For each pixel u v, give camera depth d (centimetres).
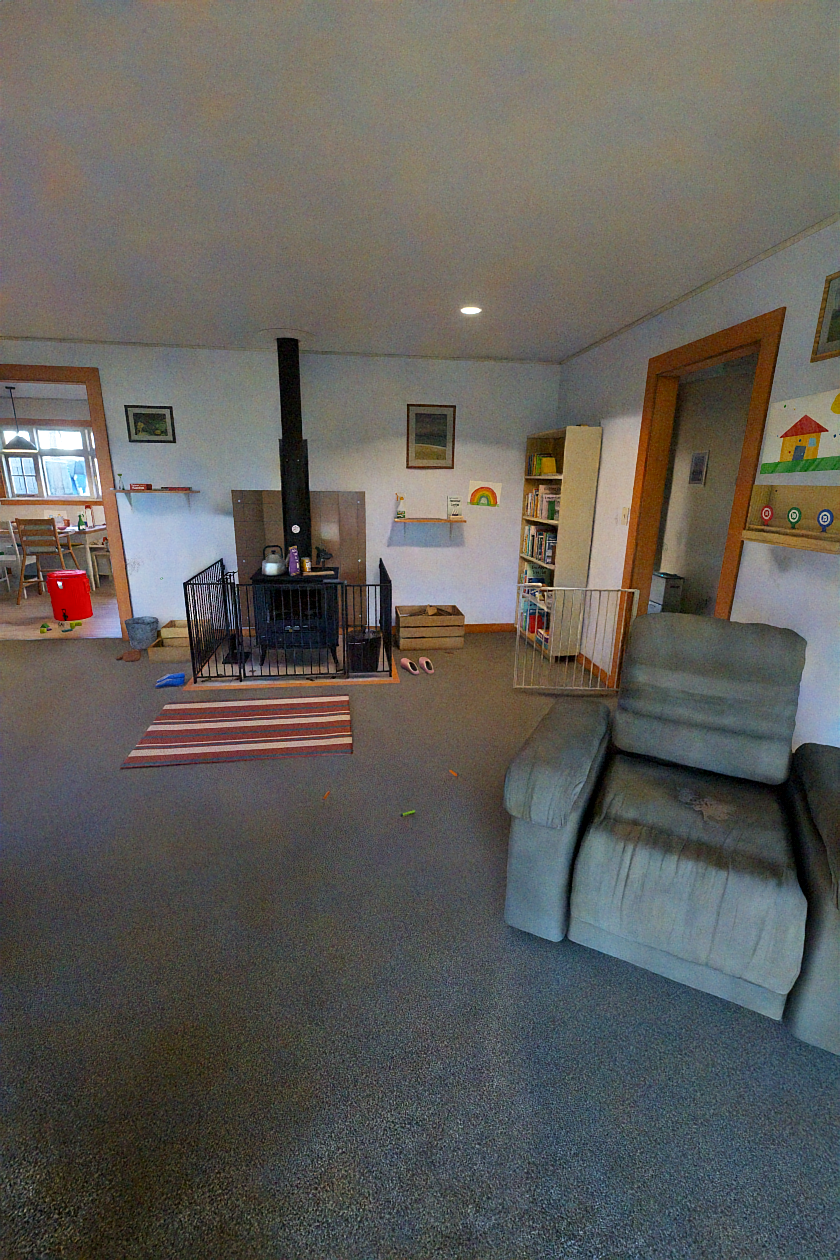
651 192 187.4
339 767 272.6
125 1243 102.7
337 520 466.4
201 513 453.7
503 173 177.2
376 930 174.7
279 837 219.0
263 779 260.7
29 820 227.2
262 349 425.0
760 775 167.4
